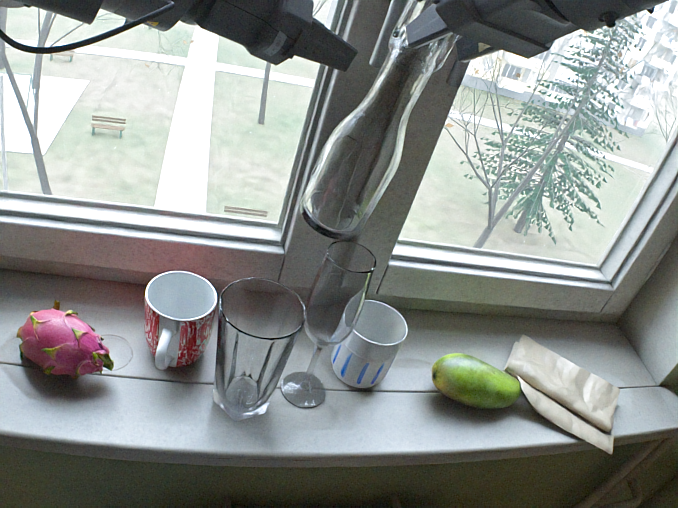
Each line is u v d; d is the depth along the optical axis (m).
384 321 0.707
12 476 0.707
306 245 0.703
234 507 0.848
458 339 0.823
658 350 0.879
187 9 0.322
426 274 0.774
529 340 0.843
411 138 0.629
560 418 0.719
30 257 0.633
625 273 0.866
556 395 0.749
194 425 0.575
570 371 0.809
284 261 0.714
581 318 0.956
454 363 0.688
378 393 0.692
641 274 0.873
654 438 0.783
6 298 0.626
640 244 0.838
